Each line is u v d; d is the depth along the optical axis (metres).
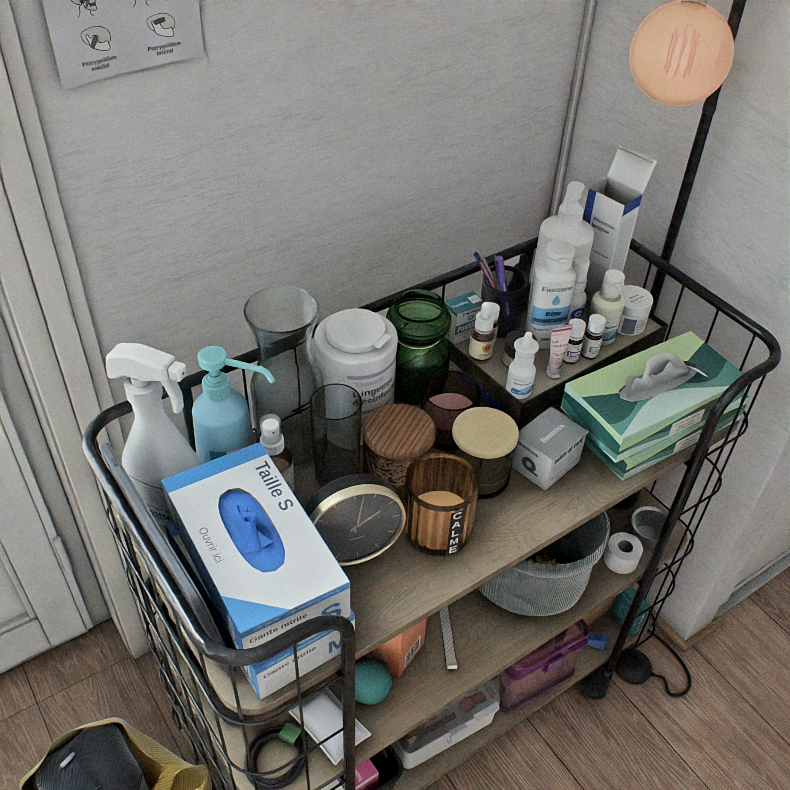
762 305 1.284
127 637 1.646
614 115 1.392
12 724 1.598
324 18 1.104
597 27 1.352
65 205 1.060
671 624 1.775
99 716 1.617
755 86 1.156
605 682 1.643
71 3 0.915
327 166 1.252
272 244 1.283
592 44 1.374
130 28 0.968
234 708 0.932
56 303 1.113
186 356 1.320
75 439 1.279
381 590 1.039
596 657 1.608
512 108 1.389
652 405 1.145
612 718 1.648
